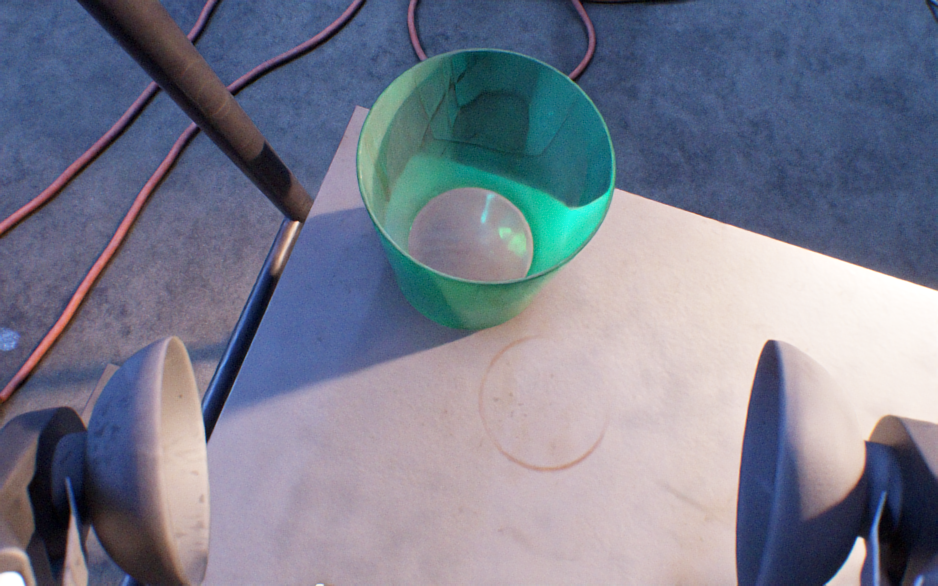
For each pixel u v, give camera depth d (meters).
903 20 1.065
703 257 0.280
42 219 0.888
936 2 1.063
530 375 0.261
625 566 0.240
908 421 0.073
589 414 0.257
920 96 1.021
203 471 0.102
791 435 0.065
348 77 0.980
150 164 0.921
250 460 0.245
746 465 0.098
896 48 1.047
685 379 0.263
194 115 0.262
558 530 0.243
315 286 0.267
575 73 0.988
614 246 0.279
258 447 0.247
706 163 0.966
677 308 0.272
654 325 0.269
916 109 1.013
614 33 1.029
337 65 0.986
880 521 0.070
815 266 0.281
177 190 0.911
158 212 0.900
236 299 0.867
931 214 0.958
